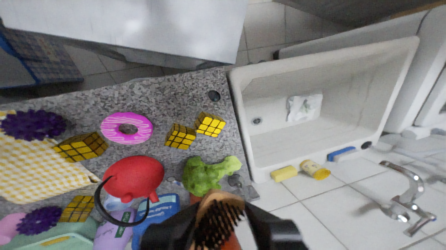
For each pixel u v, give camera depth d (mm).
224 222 137
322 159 635
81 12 306
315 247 384
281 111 814
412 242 362
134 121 321
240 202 157
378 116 620
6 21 287
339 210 461
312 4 998
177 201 482
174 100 354
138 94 328
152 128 353
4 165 327
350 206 467
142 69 1024
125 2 315
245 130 453
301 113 853
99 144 335
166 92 341
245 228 458
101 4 308
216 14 365
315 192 535
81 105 311
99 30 326
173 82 334
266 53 1183
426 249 346
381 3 899
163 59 903
